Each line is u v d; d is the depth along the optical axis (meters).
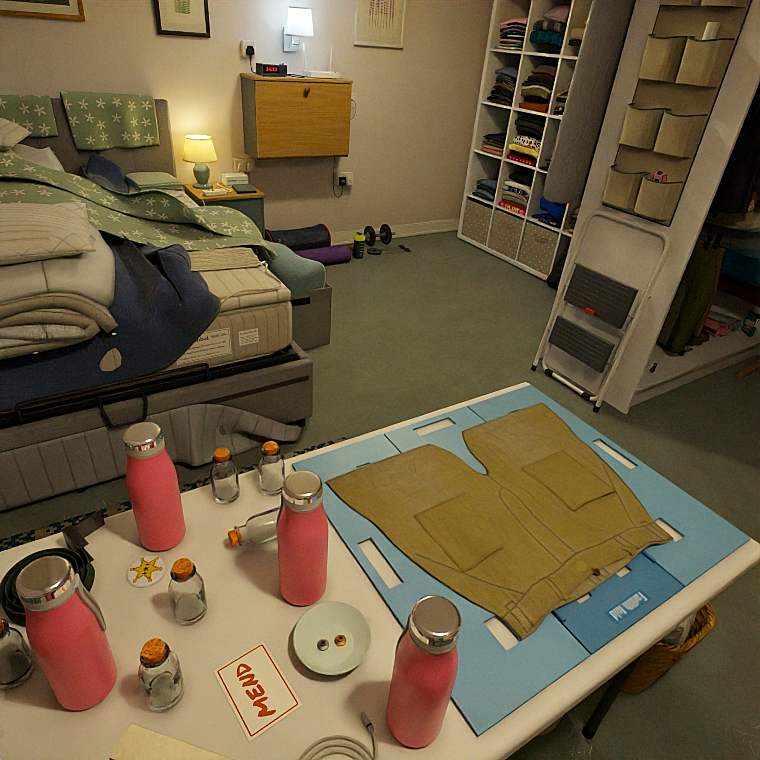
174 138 3.376
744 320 3.287
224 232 2.374
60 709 0.656
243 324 1.982
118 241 2.168
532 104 3.762
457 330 3.239
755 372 3.078
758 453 2.430
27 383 1.662
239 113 3.504
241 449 2.170
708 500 2.143
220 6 3.155
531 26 3.637
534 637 0.778
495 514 0.959
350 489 0.998
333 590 0.827
